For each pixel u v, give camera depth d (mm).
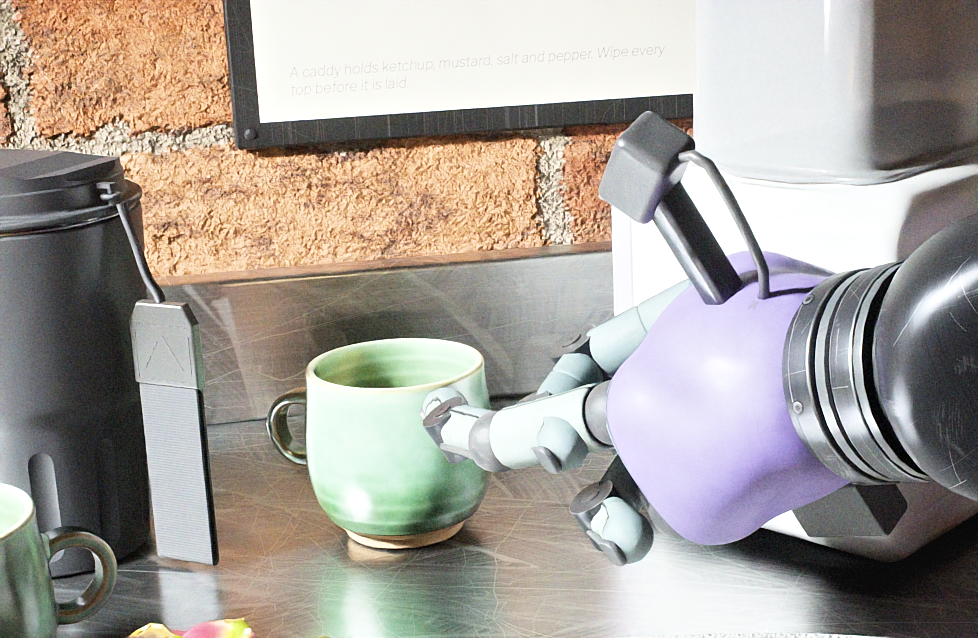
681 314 482
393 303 790
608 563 619
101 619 592
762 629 562
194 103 773
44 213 590
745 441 456
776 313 463
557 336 806
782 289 471
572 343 536
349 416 615
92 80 764
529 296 799
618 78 791
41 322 594
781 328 459
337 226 798
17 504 525
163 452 622
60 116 765
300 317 784
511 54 781
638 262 624
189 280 777
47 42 756
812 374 441
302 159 788
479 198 806
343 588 608
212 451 757
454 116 784
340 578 617
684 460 464
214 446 763
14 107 761
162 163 778
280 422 672
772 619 568
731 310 470
